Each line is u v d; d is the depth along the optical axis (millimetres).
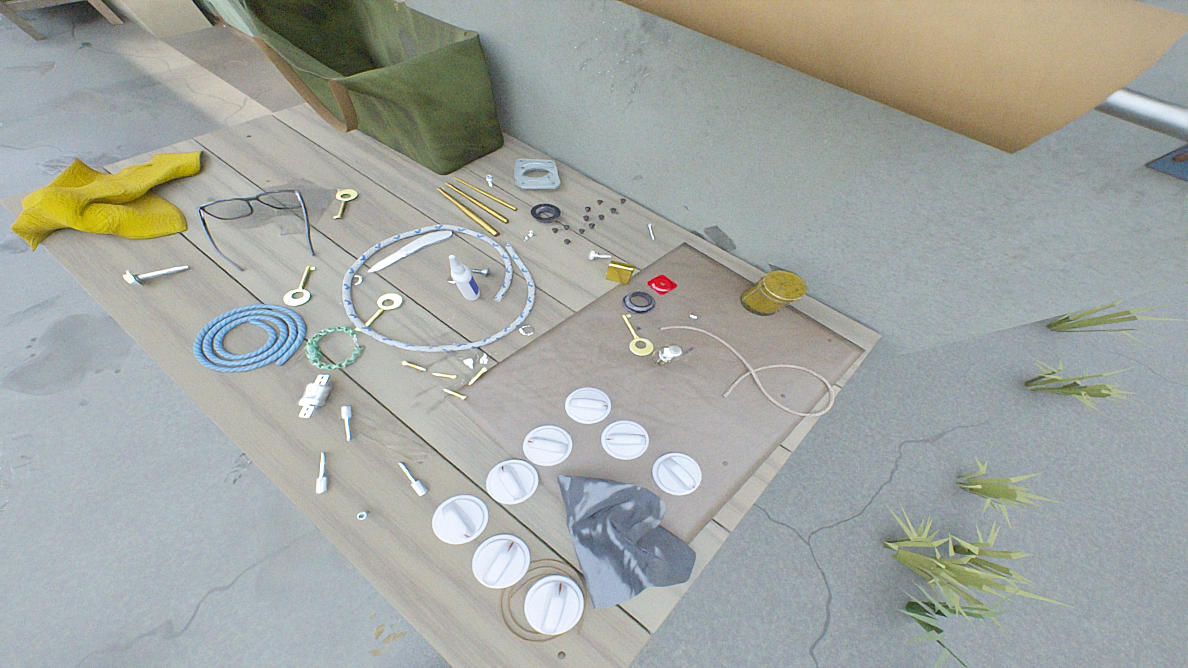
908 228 462
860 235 507
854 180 455
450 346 519
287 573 988
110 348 1253
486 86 638
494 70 685
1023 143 253
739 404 529
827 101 407
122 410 1159
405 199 681
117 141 1744
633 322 585
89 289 544
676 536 424
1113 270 373
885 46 252
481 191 697
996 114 247
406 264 609
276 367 507
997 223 401
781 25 277
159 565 977
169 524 1022
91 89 1917
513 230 663
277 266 588
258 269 583
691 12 310
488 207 674
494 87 723
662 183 654
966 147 367
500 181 724
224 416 471
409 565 408
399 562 409
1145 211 328
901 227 466
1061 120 230
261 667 895
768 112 453
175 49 2151
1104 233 356
